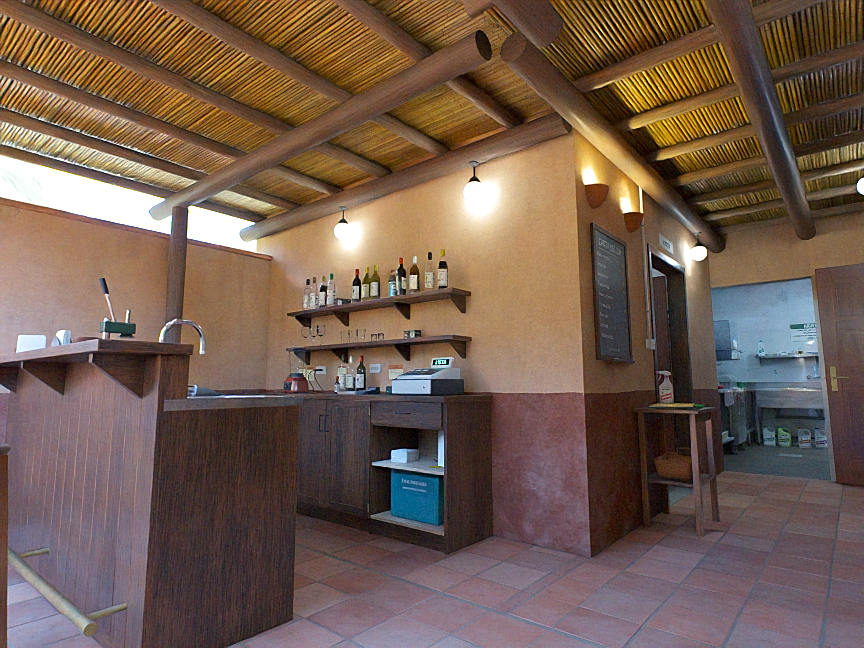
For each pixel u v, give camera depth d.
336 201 4.404
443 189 3.829
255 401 2.058
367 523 3.359
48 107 3.281
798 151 3.773
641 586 2.444
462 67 2.477
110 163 4.106
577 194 3.143
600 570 2.655
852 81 3.011
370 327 4.198
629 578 2.545
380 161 4.073
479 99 3.041
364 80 3.001
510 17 2.139
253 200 4.941
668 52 2.618
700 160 4.066
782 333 8.420
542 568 2.690
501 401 3.322
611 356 3.286
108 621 1.857
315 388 4.587
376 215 4.286
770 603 2.252
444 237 3.776
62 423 2.431
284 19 2.500
